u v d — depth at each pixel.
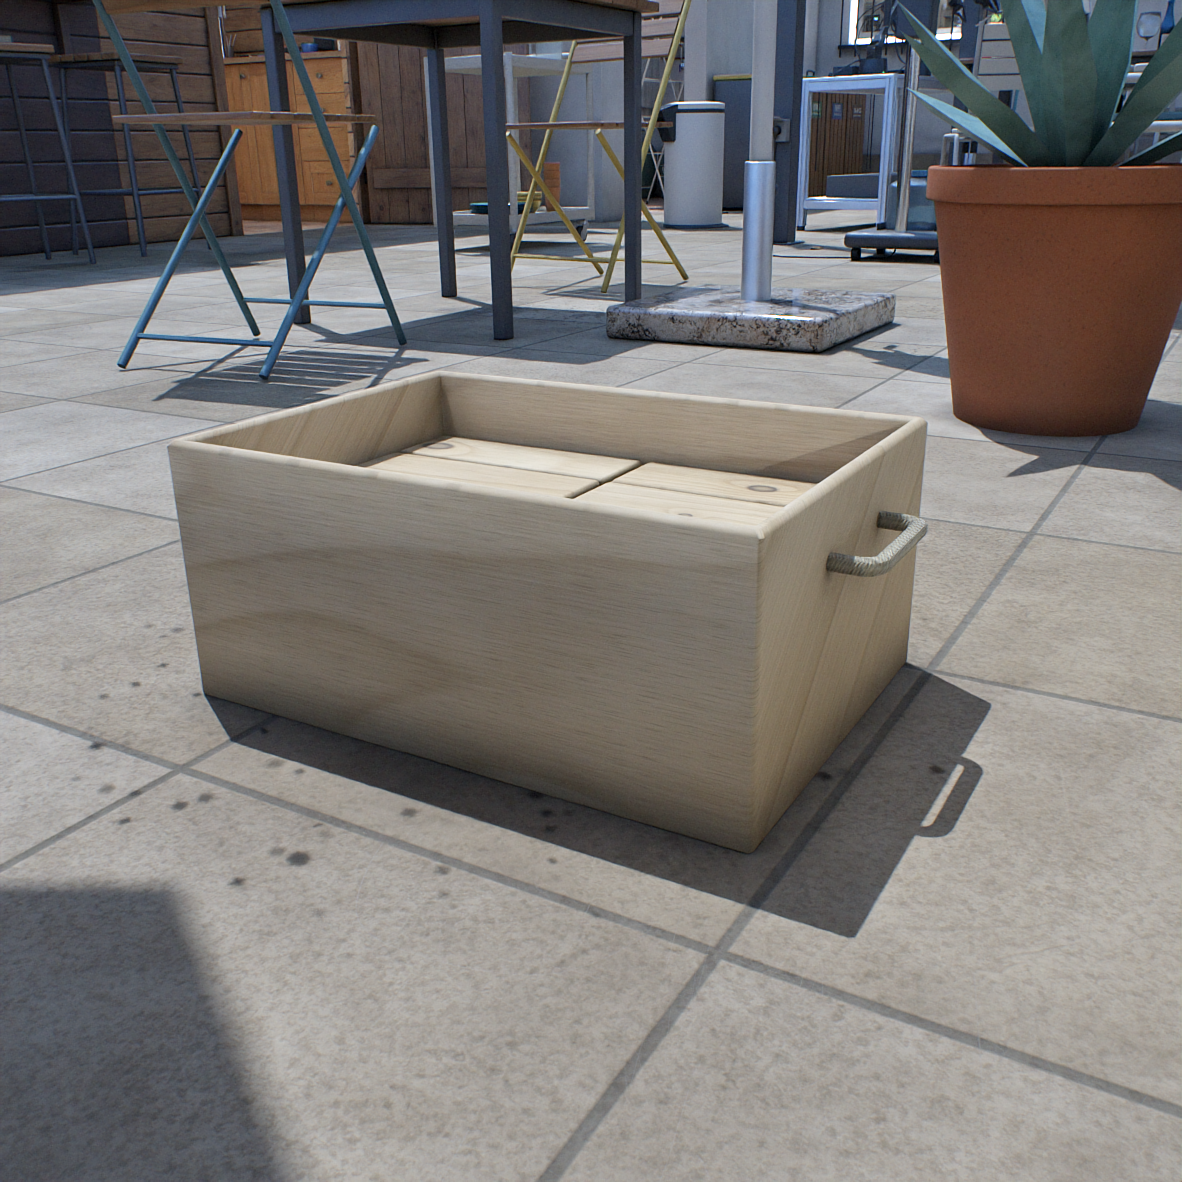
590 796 0.738
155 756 0.814
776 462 0.937
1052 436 1.662
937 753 0.803
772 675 0.668
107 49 5.184
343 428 0.978
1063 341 1.593
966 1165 0.479
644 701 0.693
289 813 0.741
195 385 2.120
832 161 8.154
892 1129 0.497
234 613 0.857
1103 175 1.473
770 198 2.534
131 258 4.755
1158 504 1.344
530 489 0.910
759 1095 0.516
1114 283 1.546
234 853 0.700
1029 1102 0.510
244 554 0.831
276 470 0.788
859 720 0.850
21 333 2.776
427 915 0.640
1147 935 0.616
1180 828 0.711
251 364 2.323
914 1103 0.510
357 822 0.730
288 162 2.729
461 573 0.733
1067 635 0.991
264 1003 0.576
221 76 5.712
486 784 0.772
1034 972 0.590
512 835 0.714
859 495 0.755
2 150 4.849
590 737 0.722
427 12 2.418
